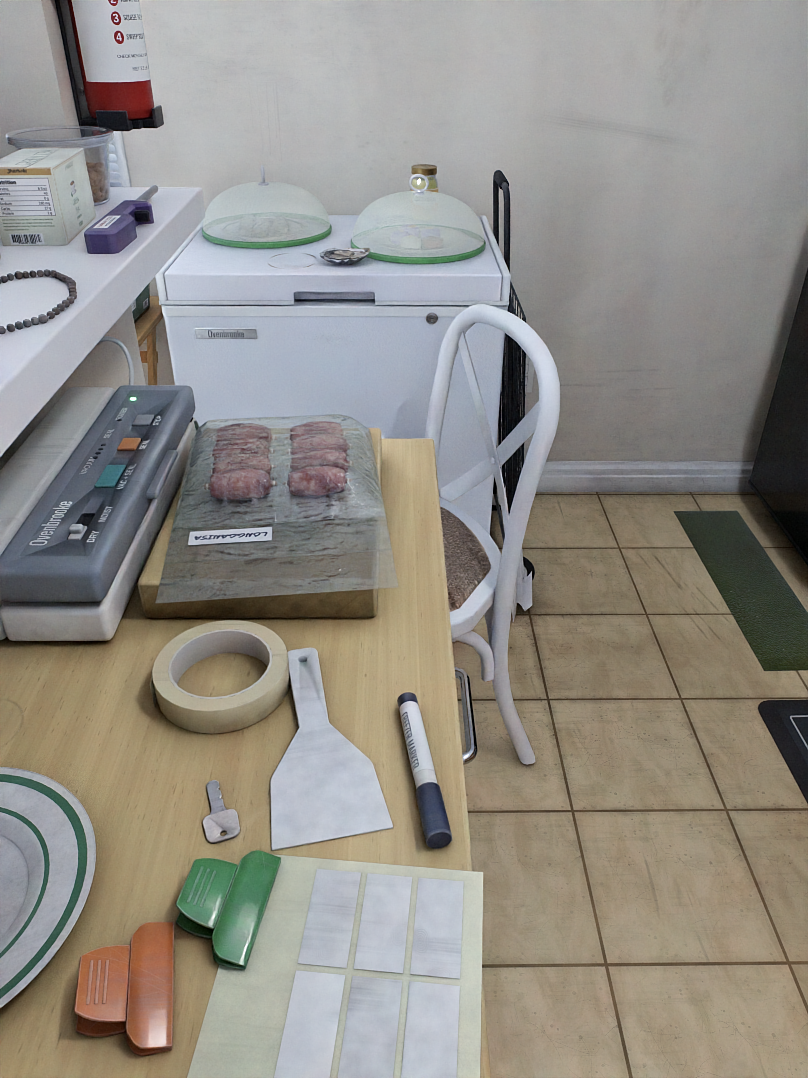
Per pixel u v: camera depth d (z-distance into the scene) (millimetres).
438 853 521
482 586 1462
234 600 701
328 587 695
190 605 704
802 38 1960
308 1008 440
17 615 663
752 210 2177
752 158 2106
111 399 910
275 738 601
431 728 610
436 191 2019
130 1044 423
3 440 542
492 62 1979
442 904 491
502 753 1724
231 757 585
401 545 813
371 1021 434
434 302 1708
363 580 695
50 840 514
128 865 512
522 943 1378
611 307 2317
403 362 1784
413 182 2011
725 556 2321
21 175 803
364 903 491
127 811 546
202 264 1726
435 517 857
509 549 1381
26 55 1001
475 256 1794
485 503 1987
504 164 2105
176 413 883
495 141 2075
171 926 474
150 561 715
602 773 1681
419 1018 436
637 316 2333
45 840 514
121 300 777
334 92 2009
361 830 533
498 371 1799
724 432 2541
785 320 2345
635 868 1498
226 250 1821
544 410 1261
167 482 846
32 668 661
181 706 594
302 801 550
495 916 1418
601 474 2607
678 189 2145
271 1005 442
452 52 1966
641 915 1422
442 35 1946
